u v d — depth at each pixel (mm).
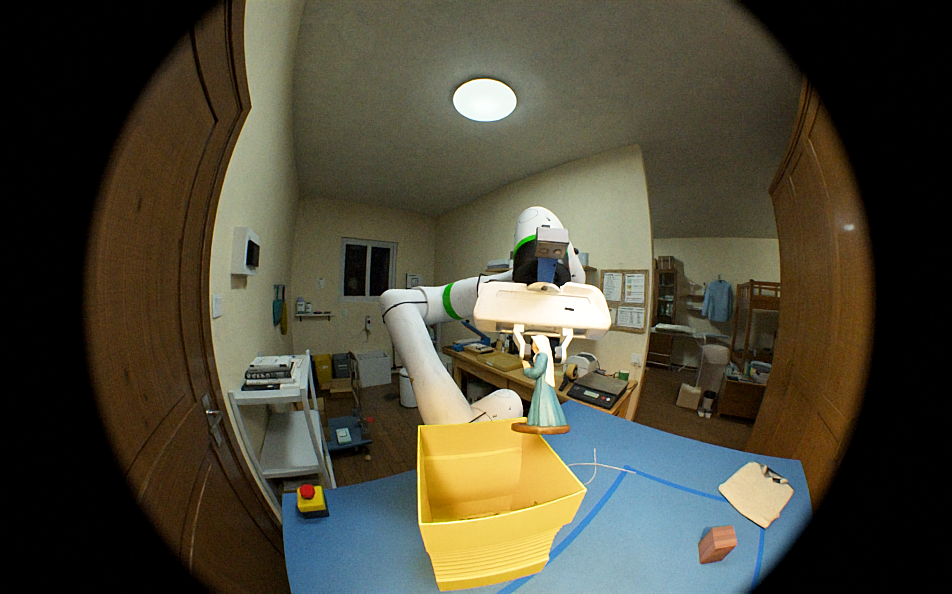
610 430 766
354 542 277
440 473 380
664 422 1839
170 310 222
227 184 453
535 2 399
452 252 3404
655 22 287
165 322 198
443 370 557
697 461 440
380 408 2307
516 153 1791
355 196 2713
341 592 138
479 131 1497
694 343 3220
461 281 692
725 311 2594
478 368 1919
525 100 1113
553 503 210
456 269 3314
